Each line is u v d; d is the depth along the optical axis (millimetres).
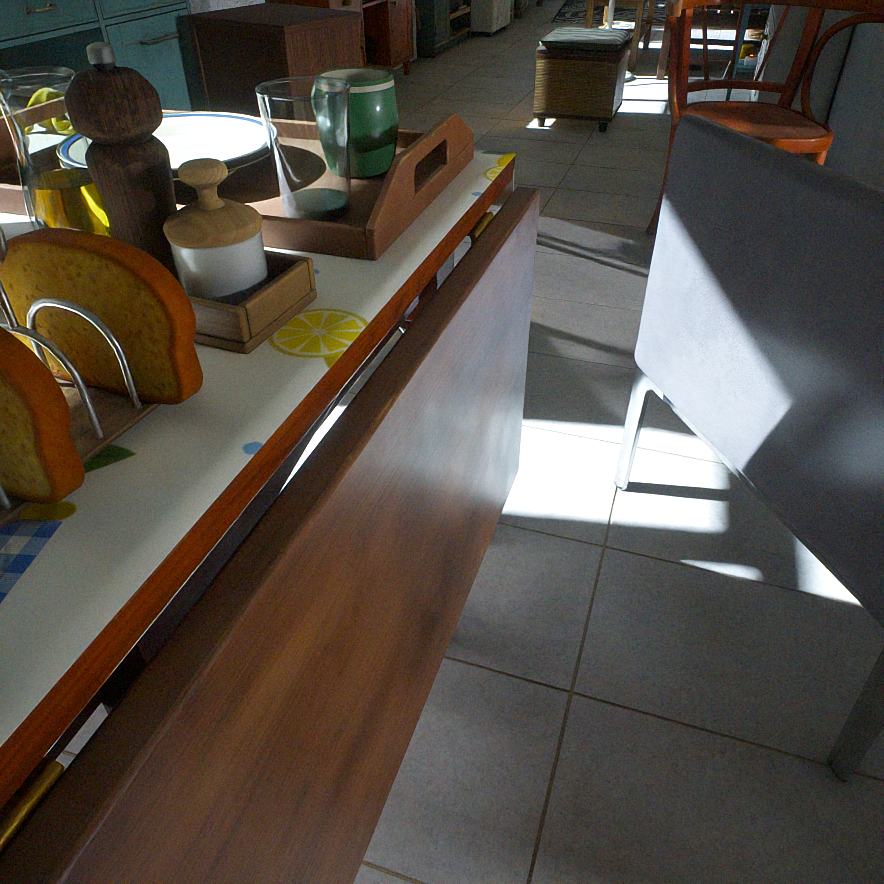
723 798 998
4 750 251
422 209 638
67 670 274
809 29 2141
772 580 1308
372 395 472
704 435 1157
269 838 412
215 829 345
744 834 960
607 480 1529
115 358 386
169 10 2467
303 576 386
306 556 385
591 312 2125
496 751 1054
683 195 1091
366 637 511
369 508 464
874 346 802
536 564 1342
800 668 1162
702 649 1192
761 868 927
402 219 595
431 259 585
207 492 348
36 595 298
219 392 417
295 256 493
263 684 365
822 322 869
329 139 671
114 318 372
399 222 590
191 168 424
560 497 1487
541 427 1678
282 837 431
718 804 992
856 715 963
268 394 415
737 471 1112
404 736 681
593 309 2140
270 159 744
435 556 659
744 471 1074
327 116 659
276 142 721
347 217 614
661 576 1317
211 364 441
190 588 413
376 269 548
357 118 652
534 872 925
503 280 704
